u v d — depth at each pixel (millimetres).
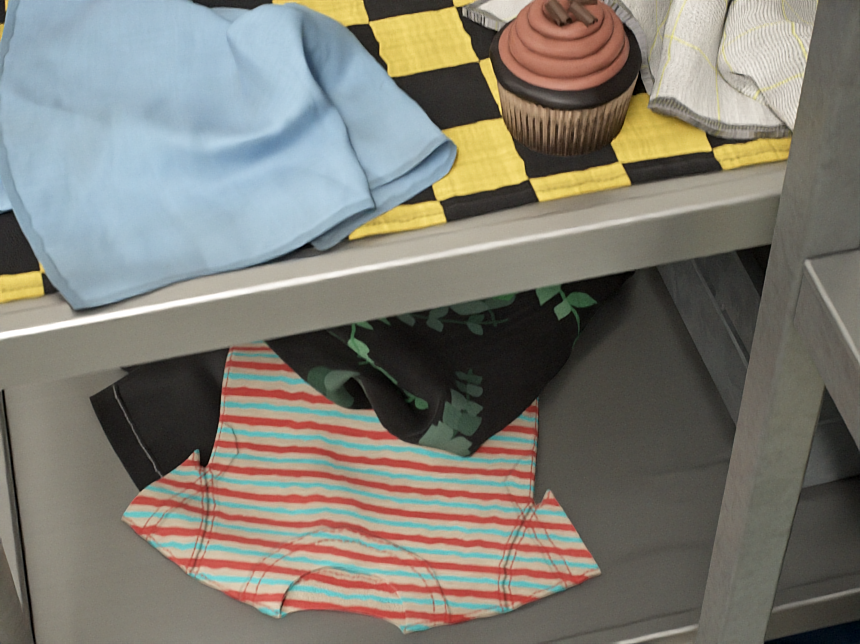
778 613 1009
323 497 1059
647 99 811
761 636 858
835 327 644
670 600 1025
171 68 810
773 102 779
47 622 1017
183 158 764
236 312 725
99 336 716
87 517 1065
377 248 734
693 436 1105
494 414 1085
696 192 755
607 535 1056
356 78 814
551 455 1095
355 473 1077
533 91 758
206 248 746
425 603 1018
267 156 776
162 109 782
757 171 781
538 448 1099
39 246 743
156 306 713
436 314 1149
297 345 1102
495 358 1120
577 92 757
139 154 765
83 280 729
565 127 772
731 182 759
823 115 616
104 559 1045
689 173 778
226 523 1052
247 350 1114
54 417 1116
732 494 791
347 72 815
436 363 1095
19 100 794
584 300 1150
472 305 1157
